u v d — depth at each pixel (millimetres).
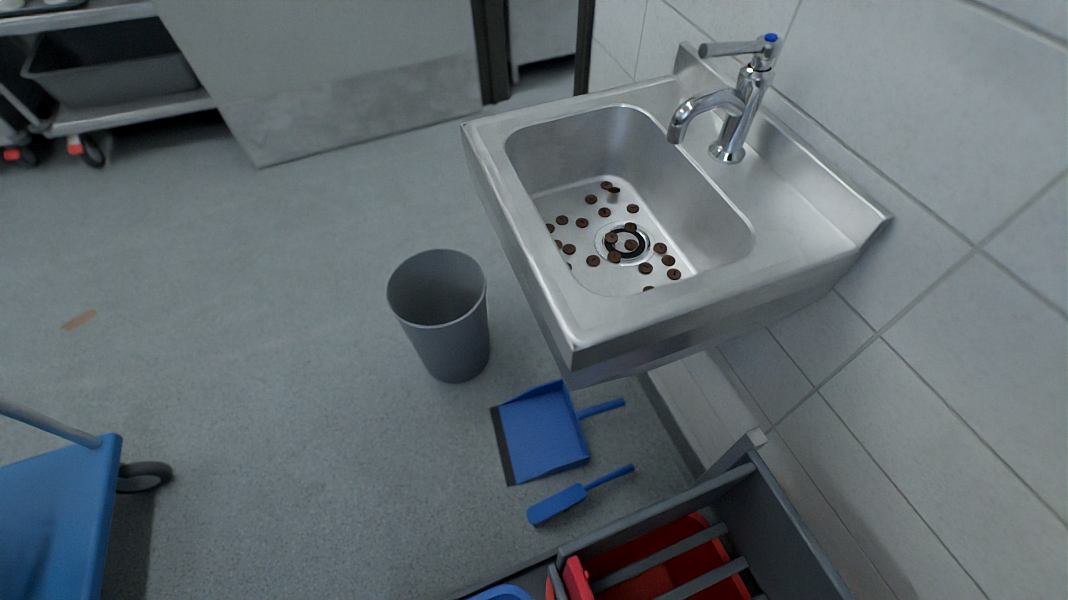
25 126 1816
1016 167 383
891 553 635
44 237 1673
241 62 1591
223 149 1964
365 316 1470
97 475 1009
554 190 756
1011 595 499
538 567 953
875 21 449
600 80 998
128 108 1823
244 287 1539
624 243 682
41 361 1385
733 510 685
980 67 386
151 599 1039
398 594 1038
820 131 538
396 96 1892
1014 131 378
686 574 866
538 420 1263
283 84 1693
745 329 622
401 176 1861
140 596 1043
